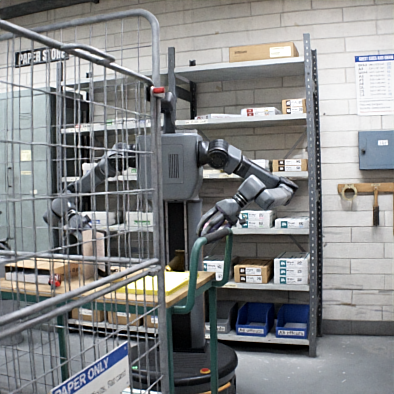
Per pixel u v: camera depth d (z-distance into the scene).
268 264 3.170
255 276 3.095
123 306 1.483
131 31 3.863
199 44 3.677
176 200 2.433
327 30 3.372
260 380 2.635
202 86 3.670
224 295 3.620
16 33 0.774
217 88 3.633
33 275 1.706
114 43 3.911
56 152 3.598
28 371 2.753
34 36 0.814
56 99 3.534
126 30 3.874
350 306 3.327
